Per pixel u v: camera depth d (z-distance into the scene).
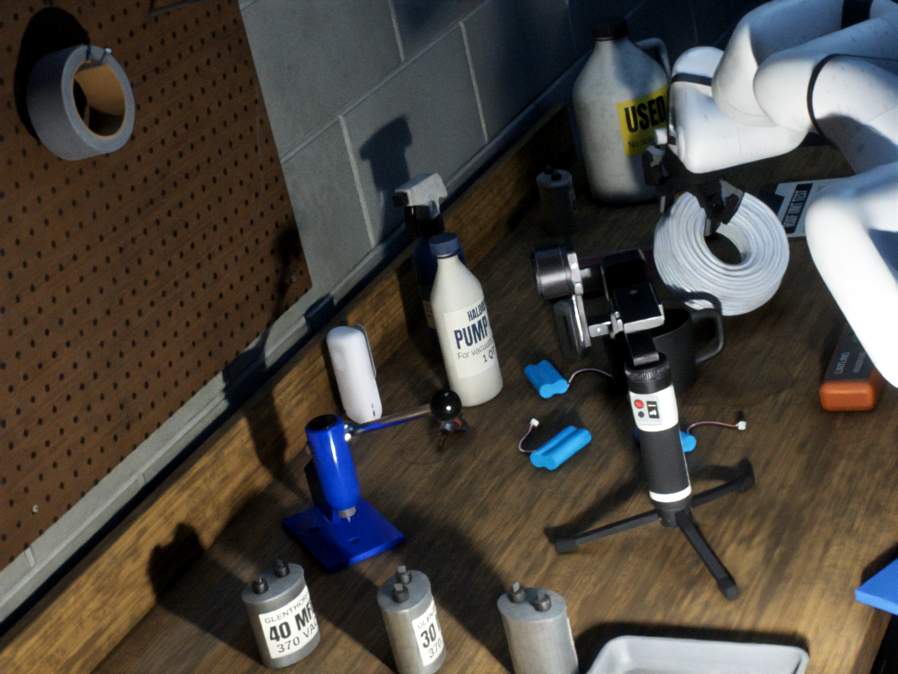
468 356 2.314
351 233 2.533
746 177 2.878
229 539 2.162
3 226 1.864
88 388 1.982
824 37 1.771
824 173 2.822
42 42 1.921
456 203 2.750
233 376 2.274
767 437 2.108
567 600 1.887
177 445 2.170
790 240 2.609
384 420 1.949
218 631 1.979
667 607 1.836
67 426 1.950
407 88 2.681
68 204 1.956
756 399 2.198
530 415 2.288
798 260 2.544
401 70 2.668
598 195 2.899
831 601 1.785
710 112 2.104
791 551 1.881
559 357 2.424
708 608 1.819
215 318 2.196
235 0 2.240
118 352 2.029
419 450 2.266
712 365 2.306
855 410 2.121
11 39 1.878
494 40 2.940
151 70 2.088
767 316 2.401
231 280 2.226
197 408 2.205
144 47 2.077
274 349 2.361
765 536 1.917
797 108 1.718
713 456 2.095
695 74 2.137
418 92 2.710
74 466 1.960
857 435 2.068
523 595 1.744
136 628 2.021
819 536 1.895
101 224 2.005
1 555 1.857
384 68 2.622
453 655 1.840
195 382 2.158
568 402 2.298
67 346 1.951
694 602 1.834
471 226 2.769
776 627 1.765
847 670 1.681
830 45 1.755
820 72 1.692
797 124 1.745
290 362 2.340
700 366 2.310
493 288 2.687
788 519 1.938
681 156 2.120
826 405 2.123
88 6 1.989
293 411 2.319
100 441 2.000
